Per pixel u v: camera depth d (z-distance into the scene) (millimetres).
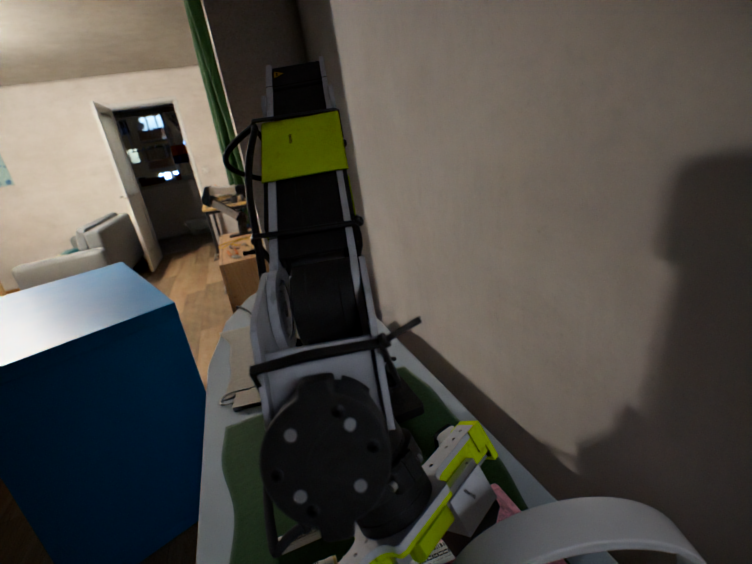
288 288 286
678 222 298
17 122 5023
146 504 1363
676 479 356
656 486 379
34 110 5049
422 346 871
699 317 301
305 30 1091
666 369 338
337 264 254
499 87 439
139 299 1410
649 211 316
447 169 585
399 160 734
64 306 1479
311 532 410
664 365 338
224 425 621
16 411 1091
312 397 181
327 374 192
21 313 1485
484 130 482
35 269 3940
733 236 267
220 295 3928
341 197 293
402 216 789
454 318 689
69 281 1848
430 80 566
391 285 963
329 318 243
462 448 298
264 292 244
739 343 280
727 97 250
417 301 831
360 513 180
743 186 254
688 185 285
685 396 328
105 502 1276
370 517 240
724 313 284
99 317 1297
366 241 1064
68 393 1164
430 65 556
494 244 523
